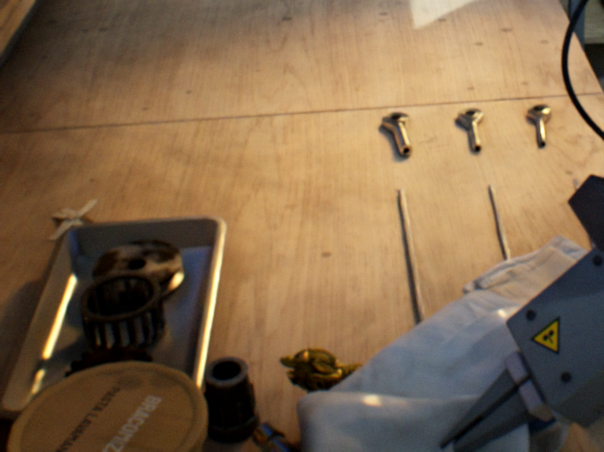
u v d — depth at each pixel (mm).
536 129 1187
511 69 1321
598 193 634
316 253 991
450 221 1032
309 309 919
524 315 712
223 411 775
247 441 785
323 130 1196
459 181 1096
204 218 991
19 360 824
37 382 840
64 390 721
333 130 1196
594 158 1130
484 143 1163
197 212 1056
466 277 954
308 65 1344
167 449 673
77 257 981
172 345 880
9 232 1032
